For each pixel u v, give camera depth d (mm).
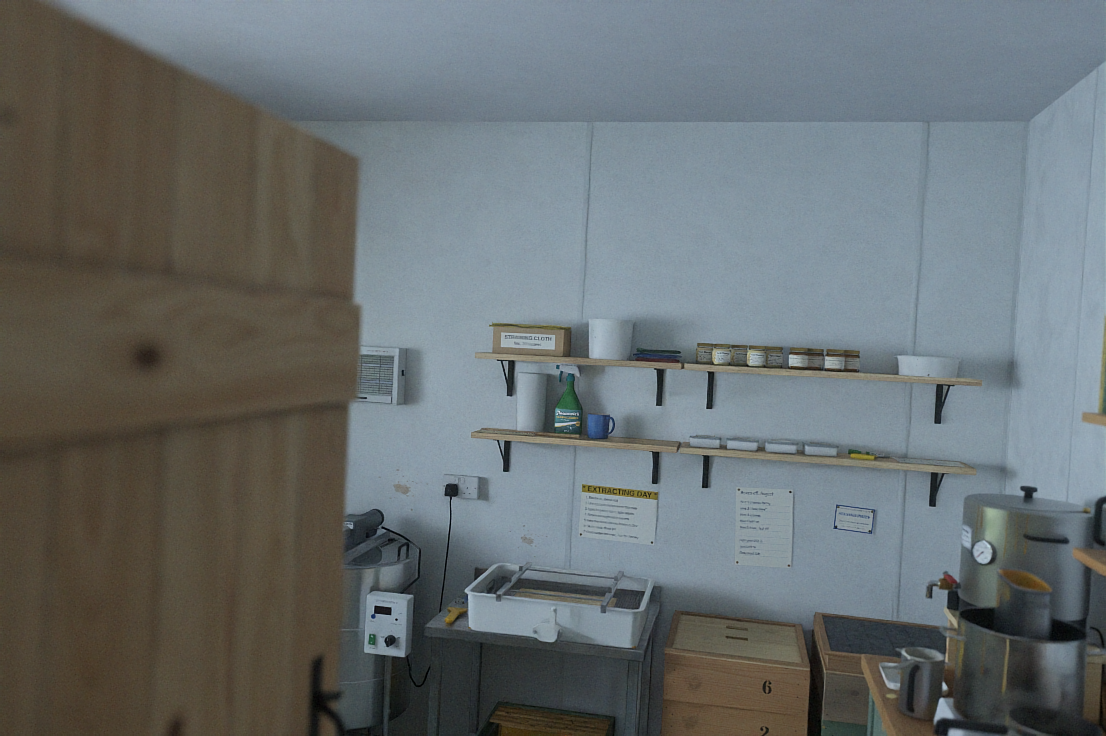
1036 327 3025
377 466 3757
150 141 798
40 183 678
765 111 3271
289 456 1079
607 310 3552
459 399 3680
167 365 806
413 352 3715
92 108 727
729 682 2975
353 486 3780
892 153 3331
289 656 1109
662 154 3497
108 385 733
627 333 3382
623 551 3559
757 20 2374
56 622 720
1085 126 2694
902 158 3324
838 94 3014
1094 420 1962
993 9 2227
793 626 3357
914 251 3320
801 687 2932
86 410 710
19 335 640
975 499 2406
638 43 2605
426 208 3691
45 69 677
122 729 807
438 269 3687
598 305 3559
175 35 2755
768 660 2957
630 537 3549
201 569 913
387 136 3718
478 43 2680
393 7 2418
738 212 3445
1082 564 2263
